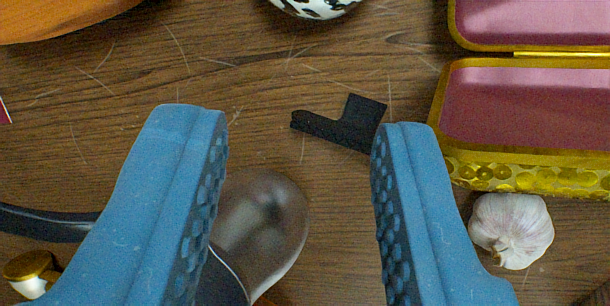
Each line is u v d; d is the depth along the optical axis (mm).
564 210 260
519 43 209
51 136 343
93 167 347
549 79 200
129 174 50
